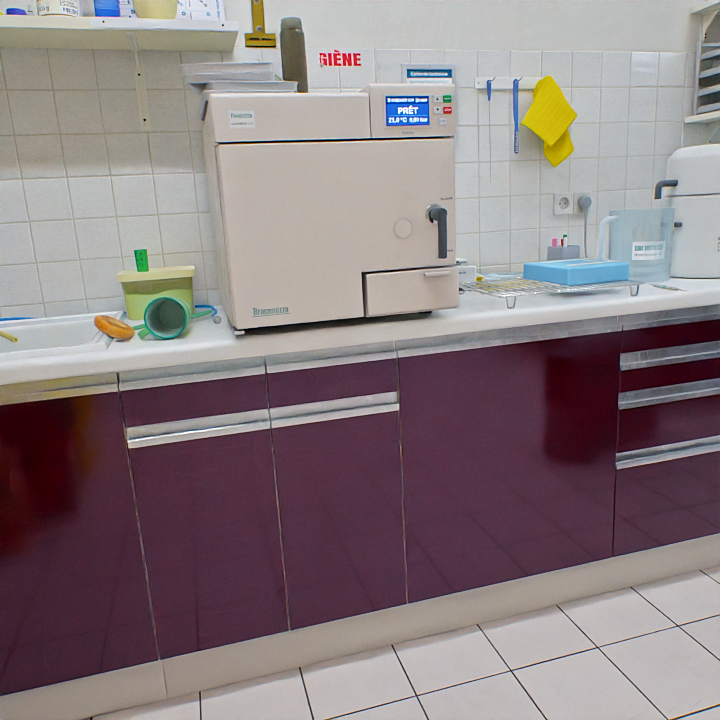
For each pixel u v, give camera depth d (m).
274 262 1.258
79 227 1.669
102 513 1.304
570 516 1.640
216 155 1.248
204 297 1.795
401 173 1.291
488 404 1.502
